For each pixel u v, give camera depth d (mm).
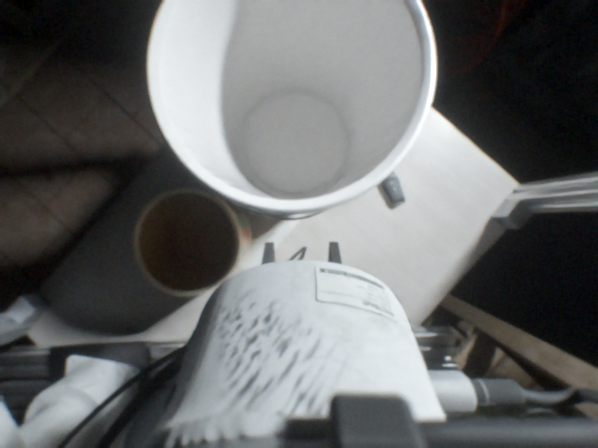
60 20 1307
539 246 1417
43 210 1462
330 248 119
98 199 1456
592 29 920
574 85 1098
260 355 65
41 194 1461
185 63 308
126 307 533
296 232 526
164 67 273
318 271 87
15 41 1312
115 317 534
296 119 519
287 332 69
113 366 479
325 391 57
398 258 523
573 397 78
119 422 129
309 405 55
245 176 477
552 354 440
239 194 264
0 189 1465
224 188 263
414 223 521
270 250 119
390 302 86
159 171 529
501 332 542
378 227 523
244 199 262
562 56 1045
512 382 80
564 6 923
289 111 519
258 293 81
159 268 434
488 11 922
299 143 520
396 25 284
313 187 520
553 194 418
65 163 1457
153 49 262
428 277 522
